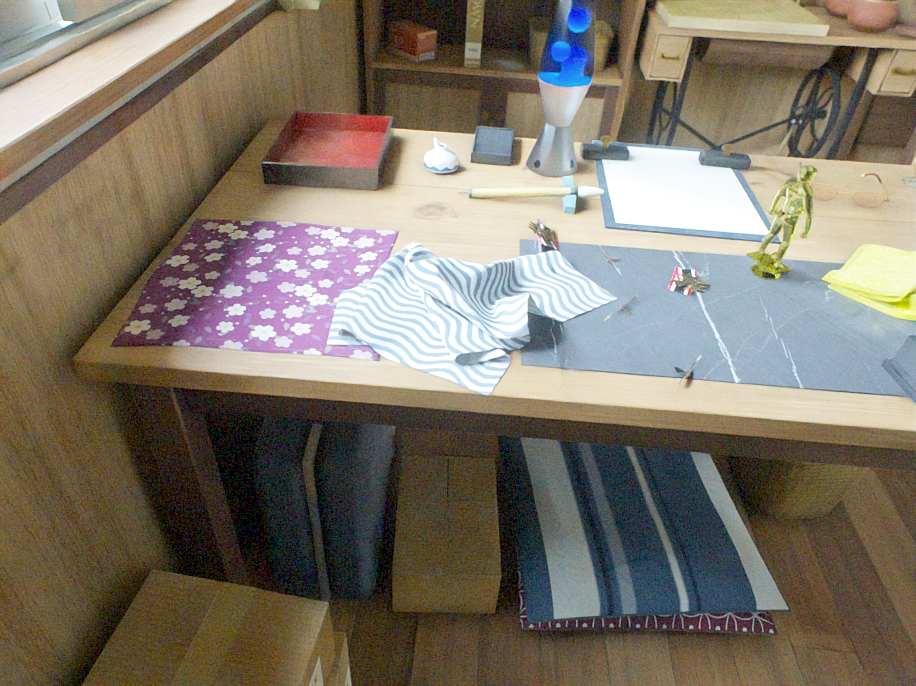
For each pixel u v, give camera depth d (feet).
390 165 3.797
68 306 2.406
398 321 2.573
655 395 2.357
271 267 2.884
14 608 2.257
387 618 4.097
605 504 4.366
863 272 2.951
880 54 6.585
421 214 3.346
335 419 2.664
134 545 3.051
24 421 2.222
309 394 2.381
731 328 2.695
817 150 7.180
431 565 3.911
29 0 2.646
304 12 5.042
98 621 2.800
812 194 2.729
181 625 2.707
